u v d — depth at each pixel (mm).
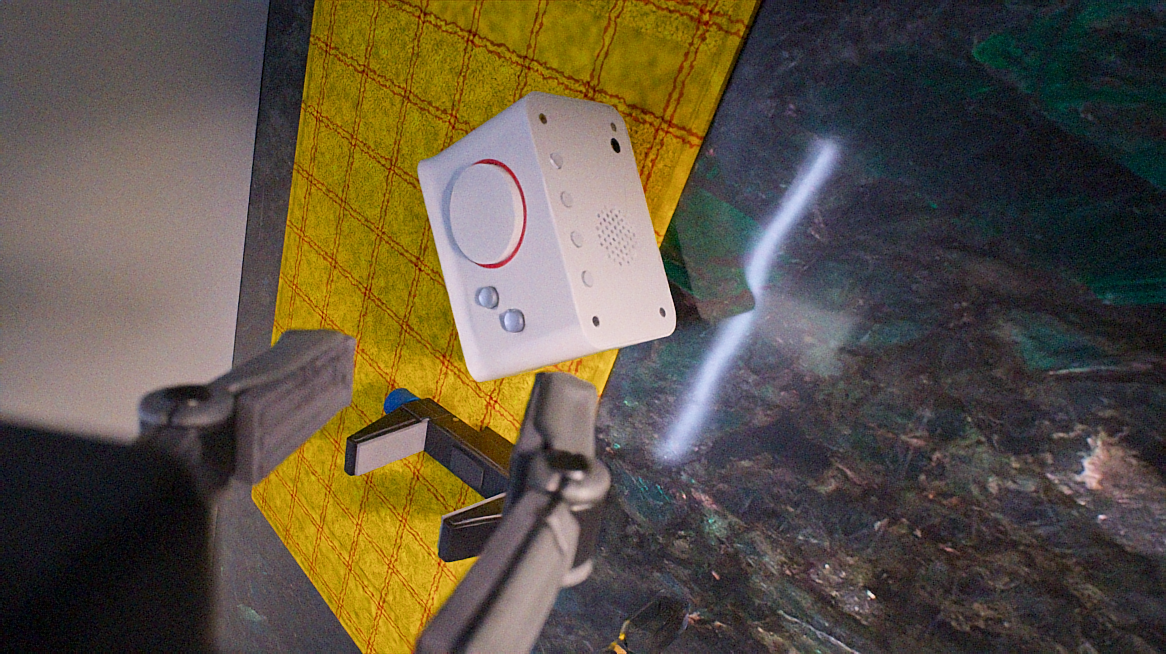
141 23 498
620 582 394
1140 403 227
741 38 295
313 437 608
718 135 313
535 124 279
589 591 412
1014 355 249
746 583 338
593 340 277
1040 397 245
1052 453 245
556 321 281
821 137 283
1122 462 232
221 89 563
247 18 549
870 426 287
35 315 549
